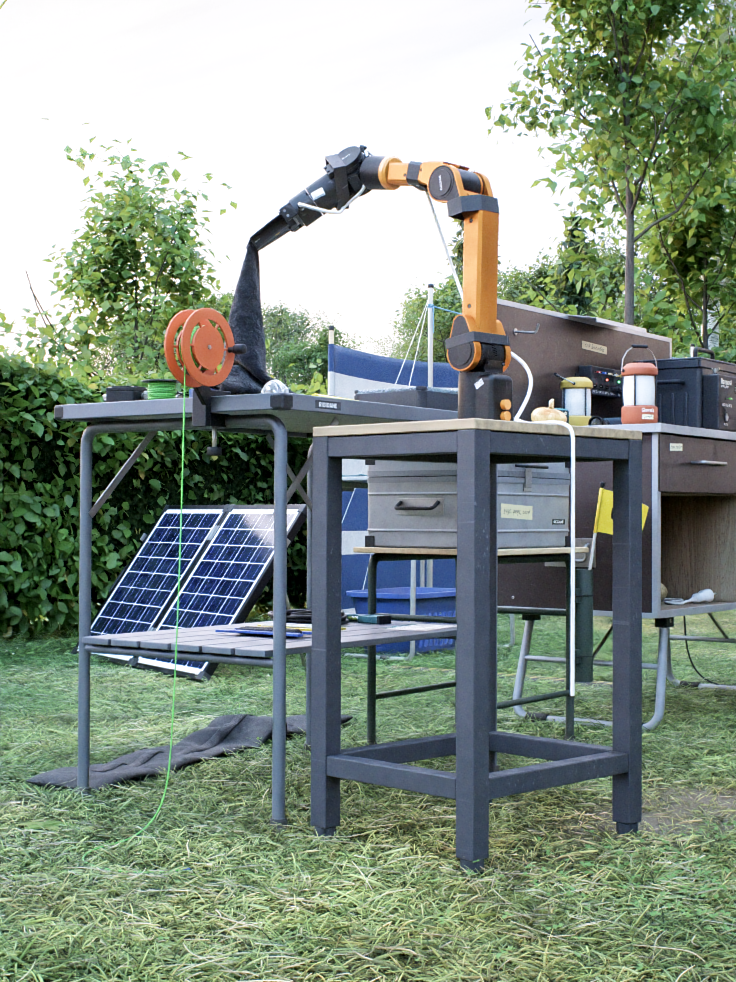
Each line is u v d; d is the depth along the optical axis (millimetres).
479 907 2010
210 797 2691
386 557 3369
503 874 2140
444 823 2512
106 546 5979
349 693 4312
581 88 9742
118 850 2319
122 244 18651
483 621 2203
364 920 1925
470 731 2190
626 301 10091
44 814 2591
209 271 19399
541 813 2608
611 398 4302
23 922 1828
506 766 3050
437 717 3731
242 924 1897
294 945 1771
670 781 2975
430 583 6392
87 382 5975
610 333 4337
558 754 2559
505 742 2643
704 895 1977
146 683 4571
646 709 3964
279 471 2476
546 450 2314
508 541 3249
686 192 14138
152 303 18464
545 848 2334
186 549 5292
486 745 2205
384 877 2174
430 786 2246
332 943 1819
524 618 3864
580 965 1725
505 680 4728
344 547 6555
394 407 2683
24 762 3060
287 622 2992
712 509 3974
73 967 1723
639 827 2527
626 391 3622
